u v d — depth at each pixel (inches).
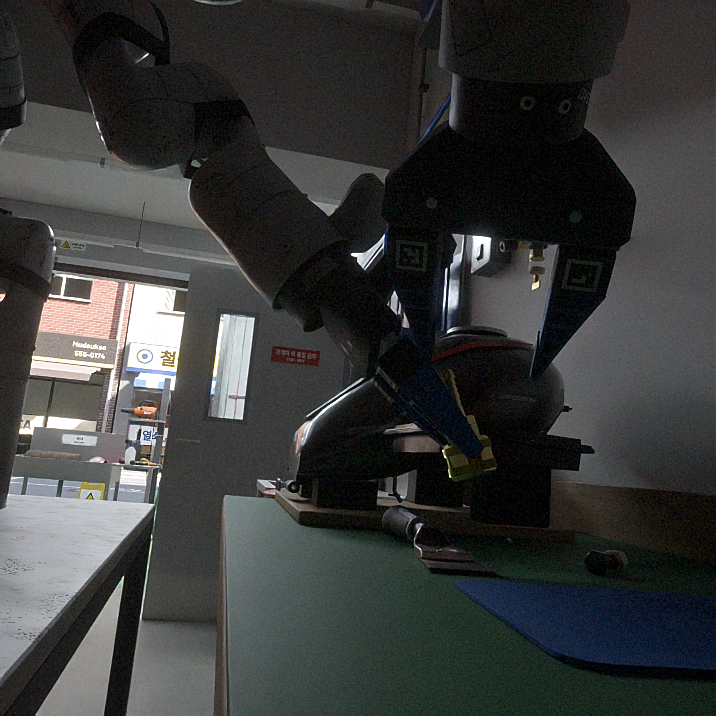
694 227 37.64
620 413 42.53
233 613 13.51
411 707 9.14
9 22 21.89
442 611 15.51
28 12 104.25
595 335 46.66
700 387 35.56
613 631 14.40
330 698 9.20
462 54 9.75
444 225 12.07
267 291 16.46
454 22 9.70
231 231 16.53
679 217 39.07
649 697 10.52
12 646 9.54
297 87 112.79
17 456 197.06
